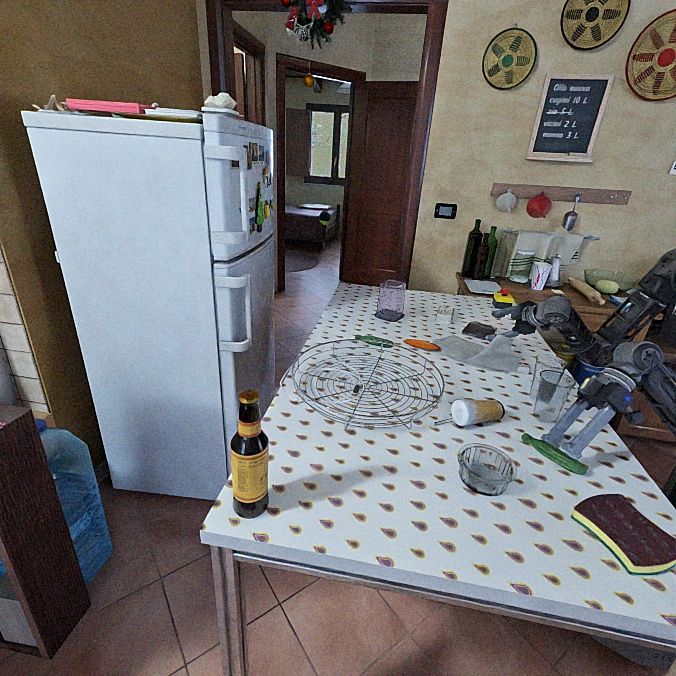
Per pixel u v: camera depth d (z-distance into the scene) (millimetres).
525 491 759
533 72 1915
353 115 4100
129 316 1334
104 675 1127
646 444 2231
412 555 621
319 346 1282
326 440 859
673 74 1827
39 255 1329
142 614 1273
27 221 1274
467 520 689
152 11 1731
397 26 3825
